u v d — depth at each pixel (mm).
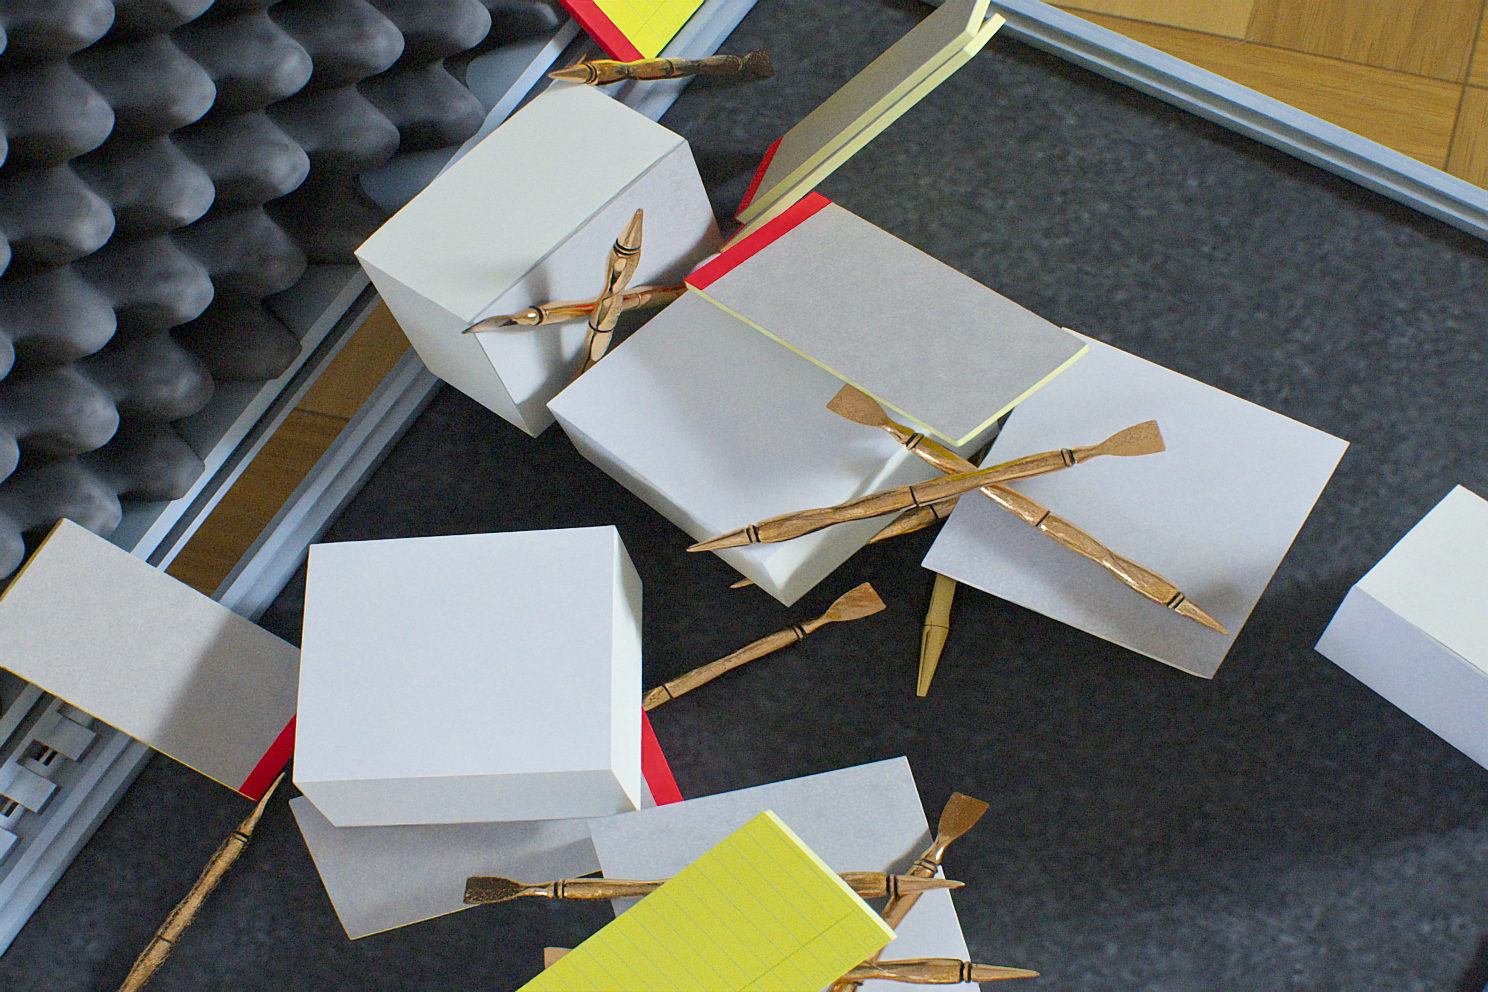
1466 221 867
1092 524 789
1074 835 817
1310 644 832
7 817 827
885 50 905
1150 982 802
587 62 808
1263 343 865
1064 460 776
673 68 843
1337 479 849
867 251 818
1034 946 807
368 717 783
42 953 823
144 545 832
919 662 830
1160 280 873
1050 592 789
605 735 771
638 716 816
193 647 816
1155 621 787
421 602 800
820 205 832
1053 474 791
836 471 797
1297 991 798
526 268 781
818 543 807
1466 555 749
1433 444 850
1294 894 807
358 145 827
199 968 819
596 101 804
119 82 764
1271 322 867
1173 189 883
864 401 791
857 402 791
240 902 826
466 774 770
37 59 739
